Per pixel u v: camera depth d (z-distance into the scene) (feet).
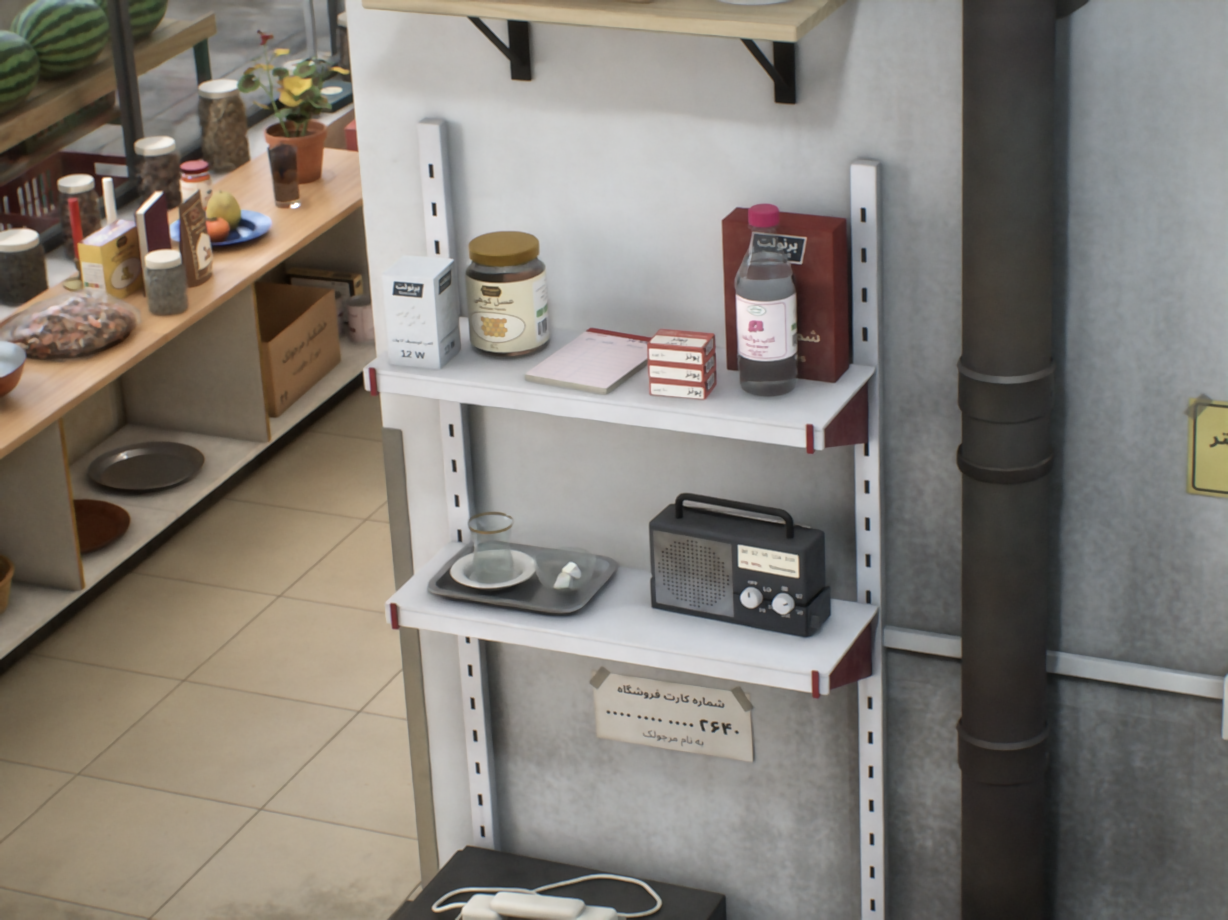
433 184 12.018
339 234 25.746
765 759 12.634
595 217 11.869
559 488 12.470
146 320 22.180
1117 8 10.687
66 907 18.322
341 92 26.984
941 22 10.967
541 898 12.525
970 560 11.480
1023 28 10.513
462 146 11.971
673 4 10.764
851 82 11.203
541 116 11.775
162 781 19.617
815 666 11.593
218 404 23.679
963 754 11.865
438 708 13.203
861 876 12.615
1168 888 12.124
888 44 11.083
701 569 11.890
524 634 12.019
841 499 11.966
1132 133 10.859
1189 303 11.045
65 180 23.576
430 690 13.178
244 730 20.169
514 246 11.688
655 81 11.518
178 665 21.030
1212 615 11.539
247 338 23.303
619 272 11.930
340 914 18.120
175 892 18.418
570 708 12.921
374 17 11.882
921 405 11.651
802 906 12.877
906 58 11.078
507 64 11.738
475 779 13.201
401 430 12.660
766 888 12.912
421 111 11.977
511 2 10.877
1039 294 10.971
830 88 11.247
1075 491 11.547
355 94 12.064
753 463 12.055
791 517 11.701
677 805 12.913
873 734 12.290
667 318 11.932
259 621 21.569
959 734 11.847
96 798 19.461
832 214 11.460
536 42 11.648
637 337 11.860
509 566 12.259
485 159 11.954
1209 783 11.849
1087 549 11.630
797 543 11.683
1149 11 10.646
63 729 20.290
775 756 12.607
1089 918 12.333
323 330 24.690
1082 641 11.807
